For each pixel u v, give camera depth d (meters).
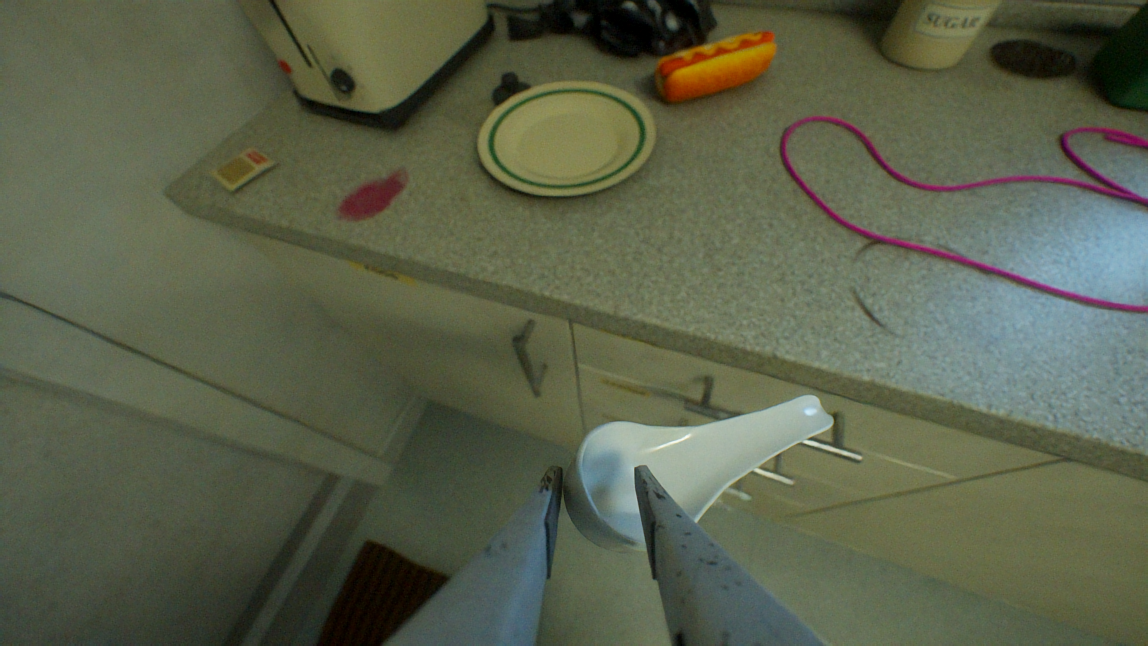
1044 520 0.452
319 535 1.090
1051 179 0.393
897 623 0.922
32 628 0.628
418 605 0.992
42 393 0.572
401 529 1.087
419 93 0.510
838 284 0.350
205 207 0.463
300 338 0.770
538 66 0.563
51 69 0.406
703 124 0.475
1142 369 0.296
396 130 0.507
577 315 0.376
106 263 0.483
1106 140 0.420
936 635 0.908
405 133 0.502
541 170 0.443
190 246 0.560
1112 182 0.385
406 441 1.203
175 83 0.500
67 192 0.438
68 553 0.646
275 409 0.758
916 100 0.473
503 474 1.143
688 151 0.452
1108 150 0.412
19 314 0.419
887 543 0.759
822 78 0.507
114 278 0.493
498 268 0.383
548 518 0.106
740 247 0.378
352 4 0.396
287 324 0.736
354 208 0.437
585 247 0.389
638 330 0.360
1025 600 0.764
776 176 0.423
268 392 0.735
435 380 0.909
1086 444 0.280
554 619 0.965
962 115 0.454
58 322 0.448
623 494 0.152
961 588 0.948
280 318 0.719
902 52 0.501
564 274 0.374
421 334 0.660
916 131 0.445
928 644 0.901
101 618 0.714
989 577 0.717
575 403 0.689
